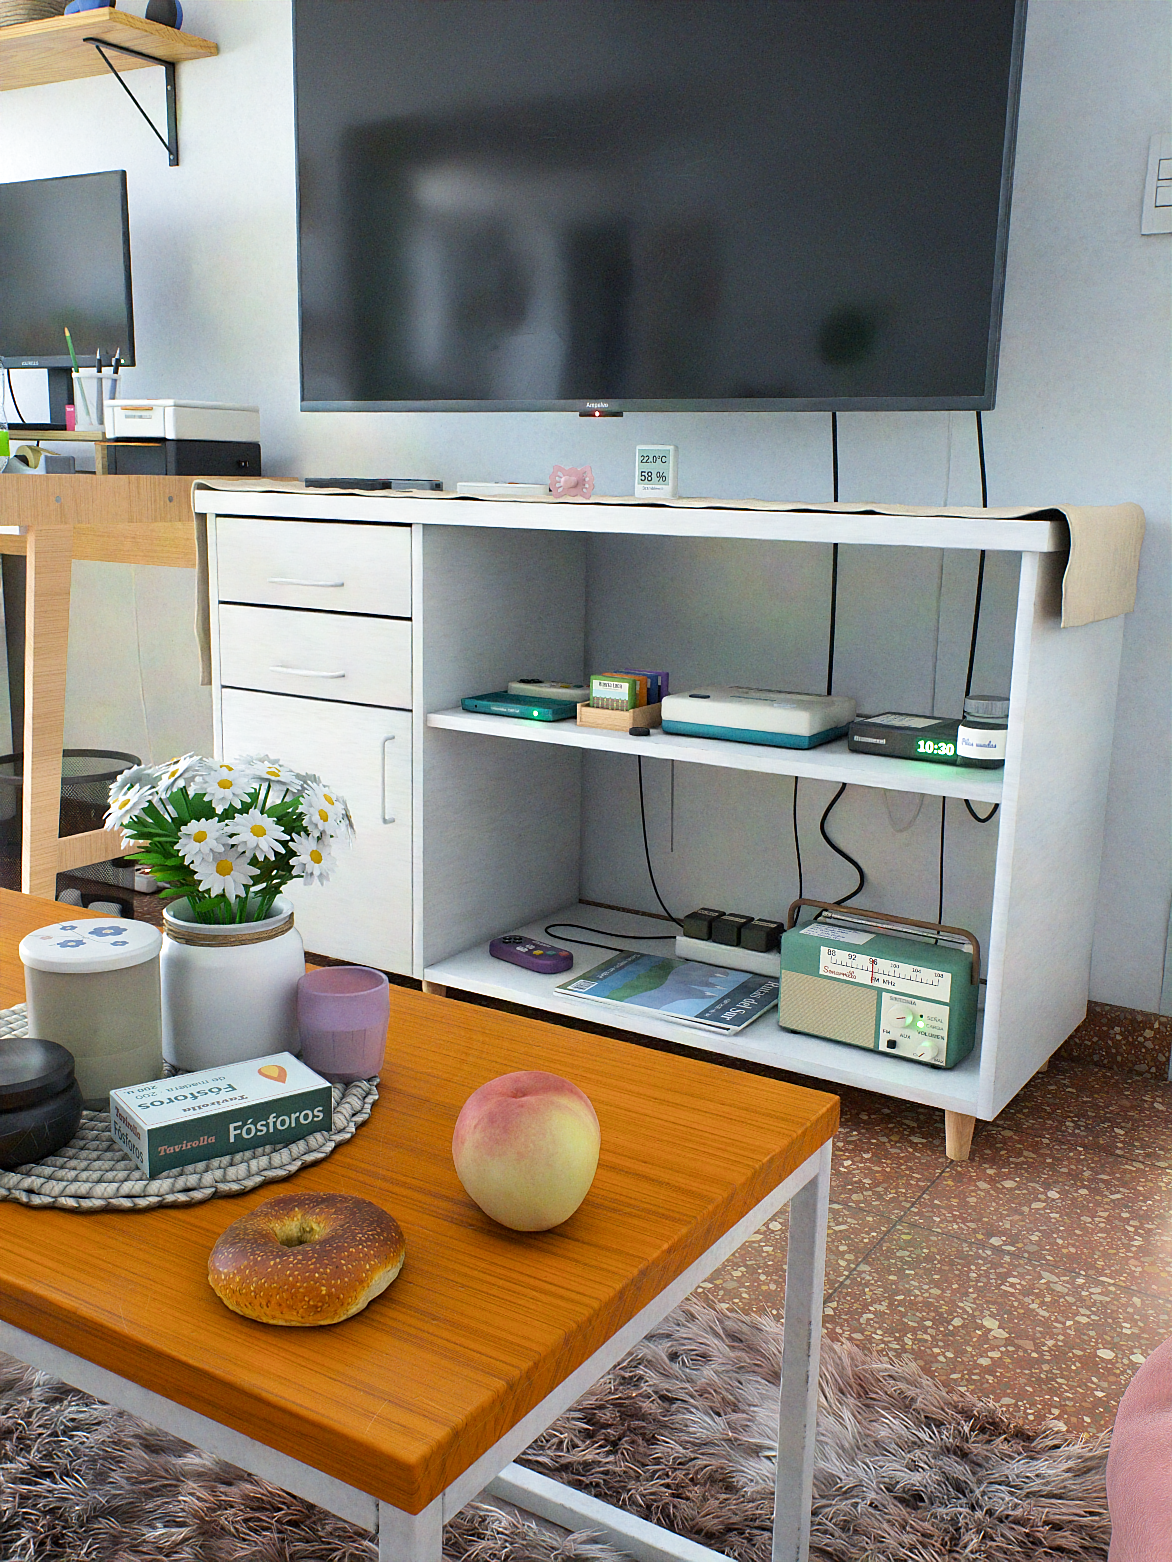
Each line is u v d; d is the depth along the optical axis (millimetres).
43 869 2329
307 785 1025
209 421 2548
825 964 1892
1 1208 814
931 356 1855
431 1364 681
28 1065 849
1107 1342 1425
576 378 2129
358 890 2205
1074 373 1964
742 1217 869
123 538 2846
